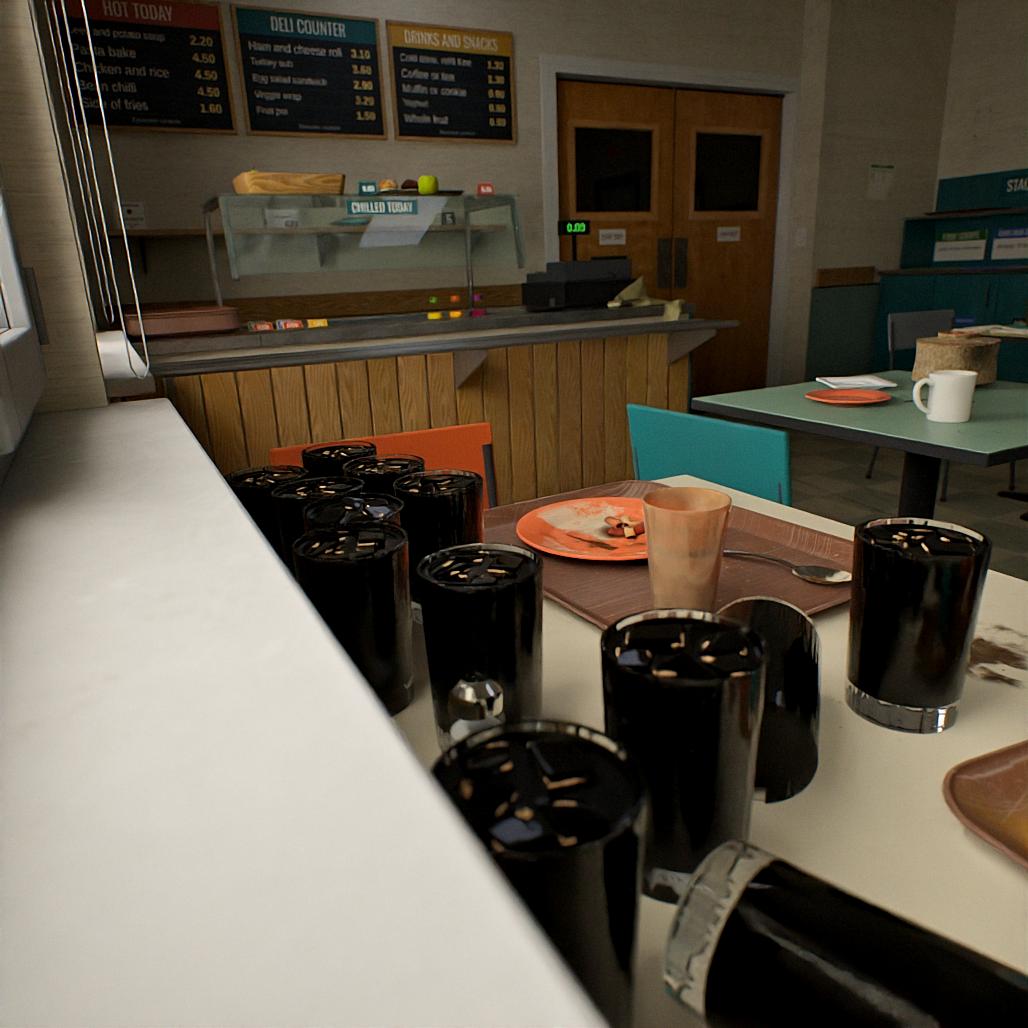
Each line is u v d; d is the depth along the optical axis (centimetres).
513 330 295.6
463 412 293.2
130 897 18.0
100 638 31.4
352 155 404.6
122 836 20.0
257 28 369.1
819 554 86.7
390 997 15.3
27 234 84.9
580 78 459.7
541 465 315.0
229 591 35.6
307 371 262.9
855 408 170.7
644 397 329.9
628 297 343.8
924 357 189.8
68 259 87.2
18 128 82.2
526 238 460.8
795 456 438.3
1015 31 511.7
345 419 273.1
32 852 19.6
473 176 436.8
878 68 523.6
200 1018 15.0
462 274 448.4
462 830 19.8
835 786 49.3
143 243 356.0
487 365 292.8
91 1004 15.4
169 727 24.9
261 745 23.7
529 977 15.6
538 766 31.3
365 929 16.9
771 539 92.1
